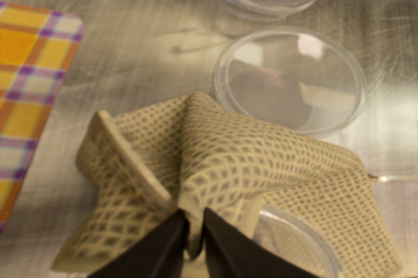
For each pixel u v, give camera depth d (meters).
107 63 0.273
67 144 0.233
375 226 0.297
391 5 0.471
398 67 0.423
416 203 0.349
